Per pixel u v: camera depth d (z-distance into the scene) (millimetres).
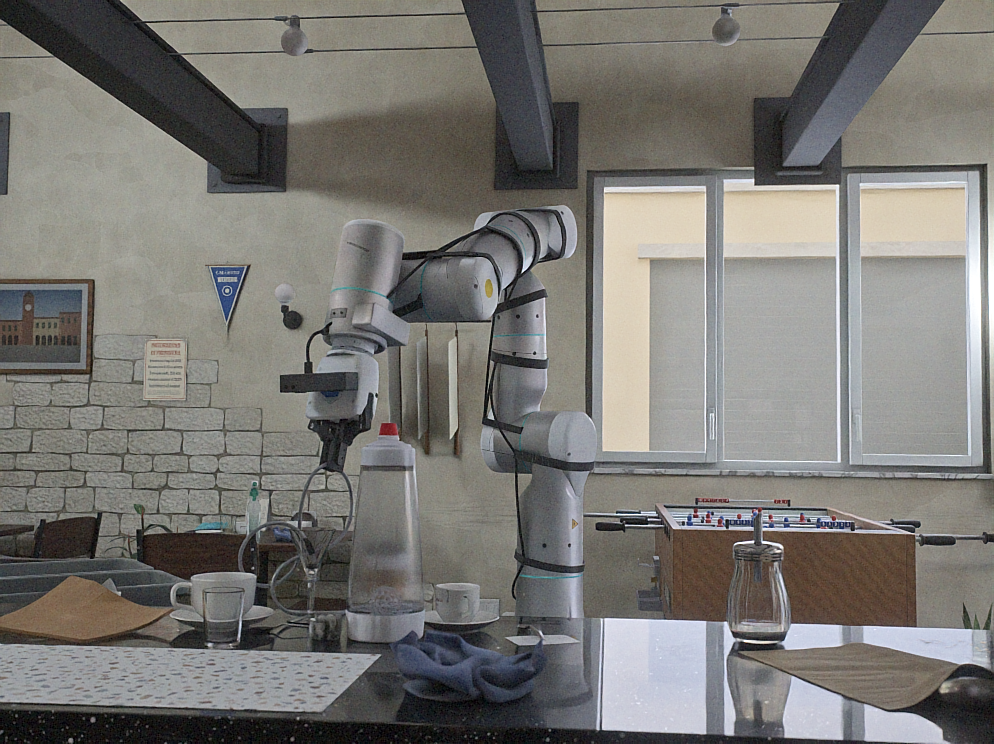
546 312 5146
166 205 5365
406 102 5272
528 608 2012
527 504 2028
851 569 3513
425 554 5139
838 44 3779
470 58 5252
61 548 4722
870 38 3397
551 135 4976
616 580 5043
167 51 4180
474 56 5250
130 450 5300
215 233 5331
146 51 3988
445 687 1122
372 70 5298
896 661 1305
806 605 3521
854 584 3509
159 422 5292
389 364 4850
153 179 5379
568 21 5214
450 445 5156
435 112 5254
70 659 1279
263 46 5360
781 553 1430
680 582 3565
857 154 5041
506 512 5112
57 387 5358
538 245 1924
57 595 1572
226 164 5063
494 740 1007
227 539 4103
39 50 5477
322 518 5186
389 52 5294
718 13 5143
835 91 3913
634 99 5160
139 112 4261
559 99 5197
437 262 1721
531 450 2032
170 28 5414
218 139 4716
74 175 5421
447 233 5215
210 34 5391
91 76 3840
